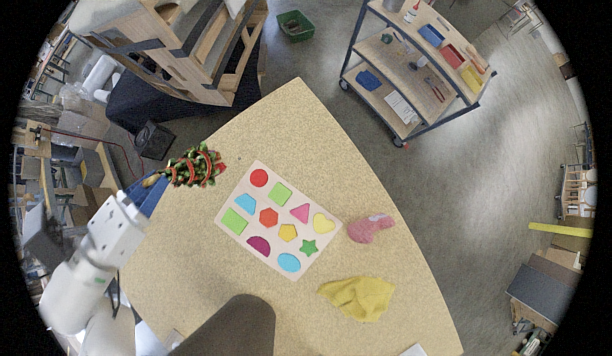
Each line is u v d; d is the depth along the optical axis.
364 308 0.410
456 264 1.335
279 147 0.464
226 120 1.393
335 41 1.423
